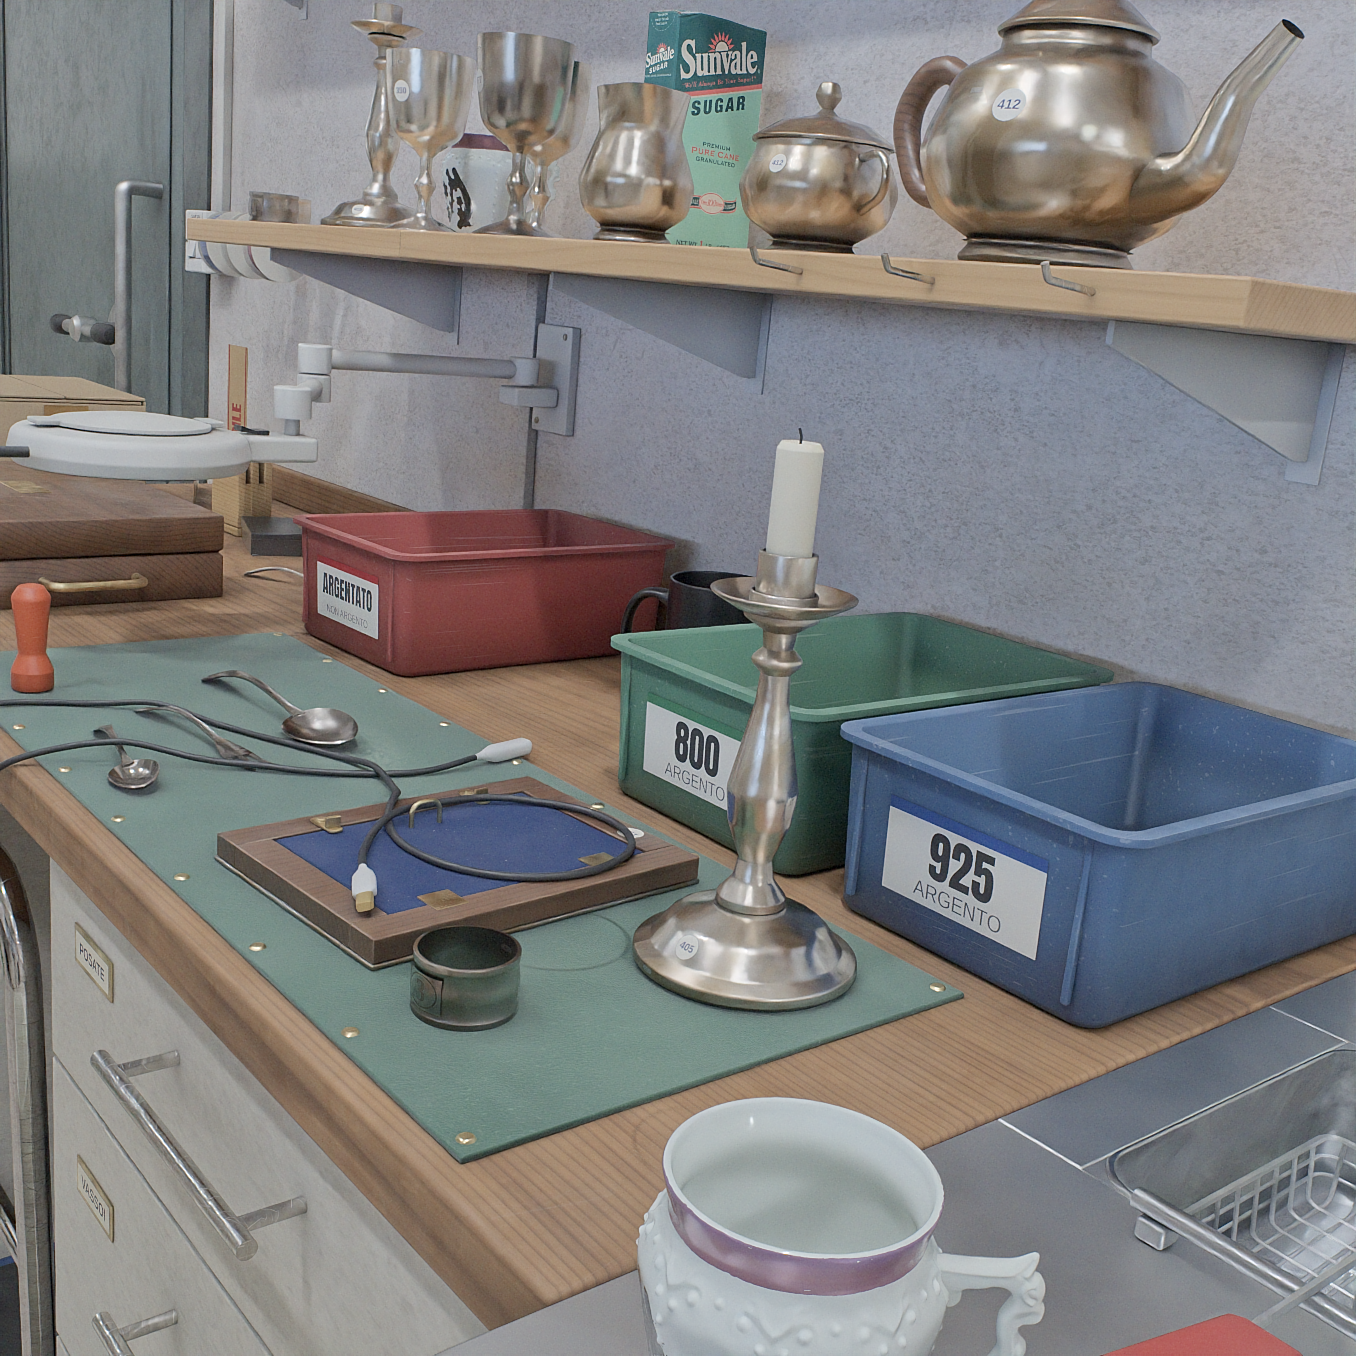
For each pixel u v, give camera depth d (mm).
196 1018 754
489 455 1610
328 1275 655
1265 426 859
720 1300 370
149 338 2341
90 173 2482
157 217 2272
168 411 2316
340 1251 643
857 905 794
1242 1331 413
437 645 1183
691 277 925
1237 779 902
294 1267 684
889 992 704
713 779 873
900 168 868
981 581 1102
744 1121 427
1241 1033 703
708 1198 435
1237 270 925
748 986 672
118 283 2244
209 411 2189
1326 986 765
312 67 1847
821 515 1226
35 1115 1052
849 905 801
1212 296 656
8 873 1043
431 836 803
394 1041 617
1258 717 890
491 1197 524
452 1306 568
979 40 1061
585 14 1412
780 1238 442
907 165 863
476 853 785
